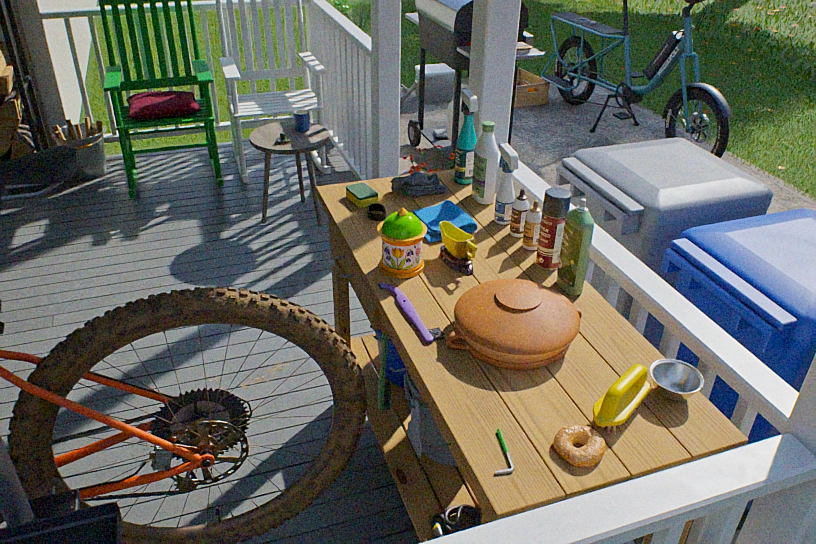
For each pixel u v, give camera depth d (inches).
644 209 79.38
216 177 156.19
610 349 57.92
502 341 54.33
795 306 62.08
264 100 160.97
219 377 104.15
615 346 58.28
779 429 49.22
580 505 41.82
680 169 86.53
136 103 148.52
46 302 119.68
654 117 206.70
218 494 85.70
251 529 65.09
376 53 123.78
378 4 118.72
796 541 48.70
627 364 56.30
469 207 79.62
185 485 62.87
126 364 106.23
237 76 146.14
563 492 45.13
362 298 71.51
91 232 140.82
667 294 61.58
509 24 81.98
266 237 140.46
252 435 94.35
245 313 52.50
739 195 82.12
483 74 84.31
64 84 177.02
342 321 90.31
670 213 78.96
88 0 286.14
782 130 200.23
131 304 50.37
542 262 68.25
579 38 203.67
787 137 195.48
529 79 220.52
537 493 45.00
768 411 49.95
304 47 166.76
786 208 156.77
